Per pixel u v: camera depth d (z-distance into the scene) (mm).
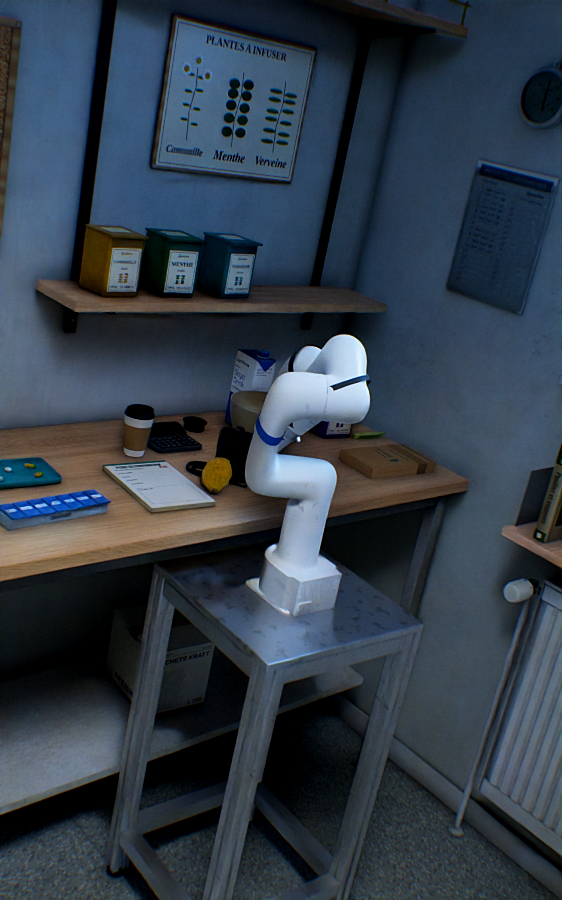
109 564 1826
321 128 2447
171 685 2391
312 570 1887
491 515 2467
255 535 2062
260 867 2316
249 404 2400
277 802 2330
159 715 2407
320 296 2501
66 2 1911
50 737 2261
